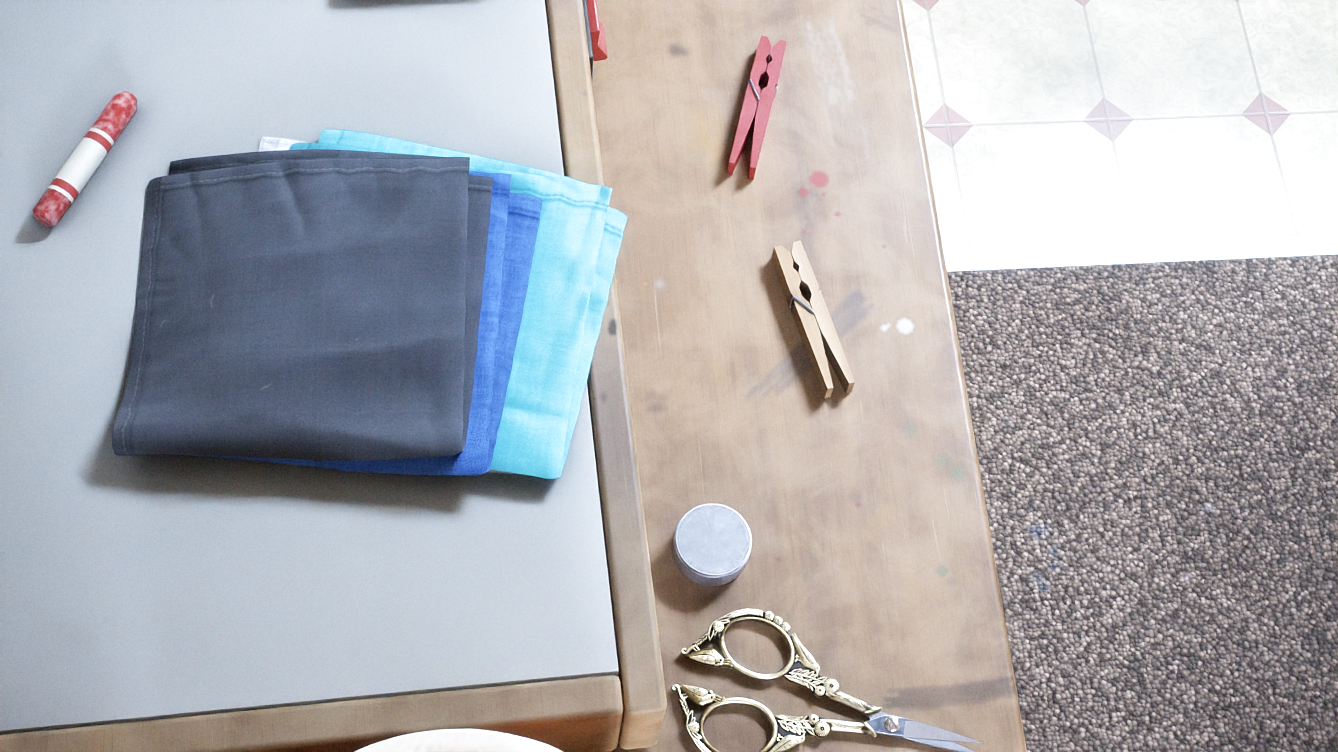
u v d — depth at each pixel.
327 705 0.679
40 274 0.747
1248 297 1.815
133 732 0.670
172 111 0.783
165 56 0.794
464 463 0.707
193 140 0.778
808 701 0.754
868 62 0.890
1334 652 1.664
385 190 0.753
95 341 0.736
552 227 0.761
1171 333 1.792
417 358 0.722
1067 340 1.782
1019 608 1.663
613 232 0.768
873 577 0.779
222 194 0.756
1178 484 1.725
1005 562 1.681
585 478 0.724
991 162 1.861
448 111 0.791
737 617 0.764
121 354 0.734
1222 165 1.877
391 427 0.709
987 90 1.898
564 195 0.769
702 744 0.739
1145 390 1.764
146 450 0.704
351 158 0.759
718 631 0.760
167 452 0.704
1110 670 1.644
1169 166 1.872
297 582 0.699
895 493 0.795
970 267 1.808
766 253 0.842
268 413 0.708
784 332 0.825
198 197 0.758
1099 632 1.658
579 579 0.706
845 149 0.868
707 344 0.820
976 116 1.884
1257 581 1.688
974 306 1.791
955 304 1.791
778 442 0.802
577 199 0.769
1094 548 1.692
